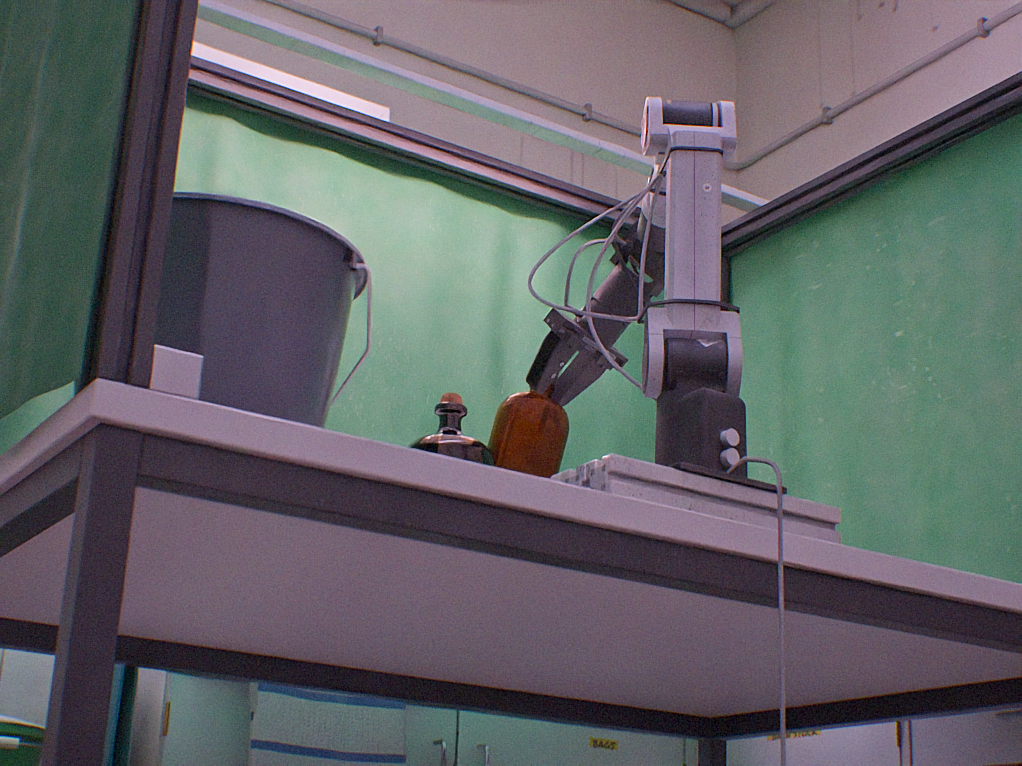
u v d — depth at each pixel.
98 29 1.251
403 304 2.402
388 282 2.403
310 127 2.361
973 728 2.273
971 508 2.159
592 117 3.875
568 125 3.841
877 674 1.984
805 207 2.541
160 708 2.311
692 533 1.357
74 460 1.132
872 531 2.304
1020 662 1.856
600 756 2.682
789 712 2.299
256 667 2.053
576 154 3.830
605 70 3.960
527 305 2.535
